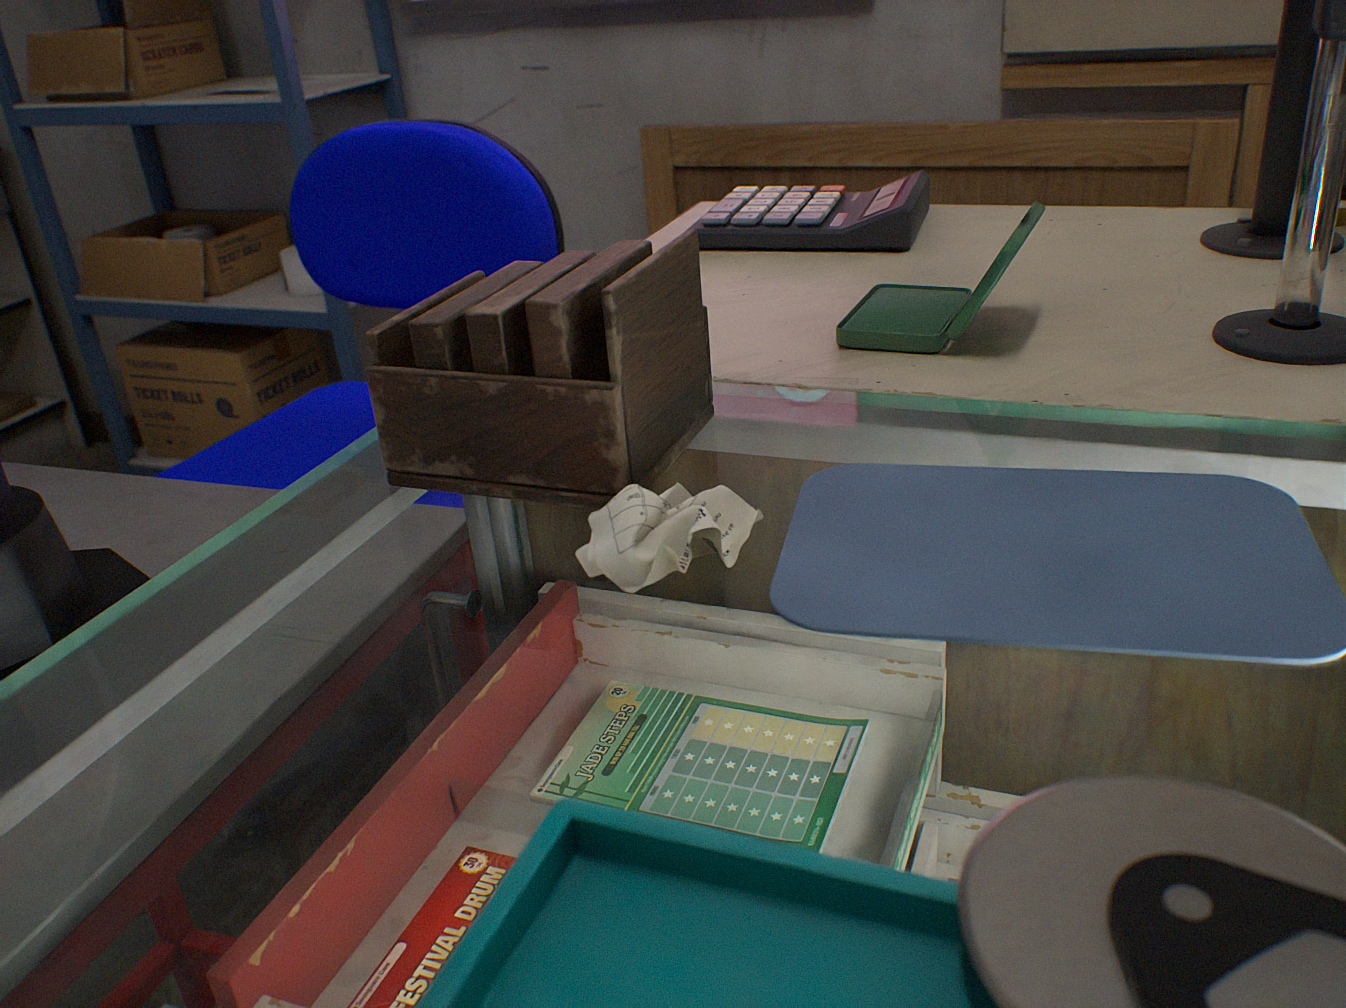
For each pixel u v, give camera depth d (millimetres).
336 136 1524
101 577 781
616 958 281
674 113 2111
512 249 1472
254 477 1421
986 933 261
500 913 278
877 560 449
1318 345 603
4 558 675
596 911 295
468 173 1449
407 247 1538
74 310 2415
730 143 2018
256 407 2419
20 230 2787
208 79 2305
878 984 269
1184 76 1750
